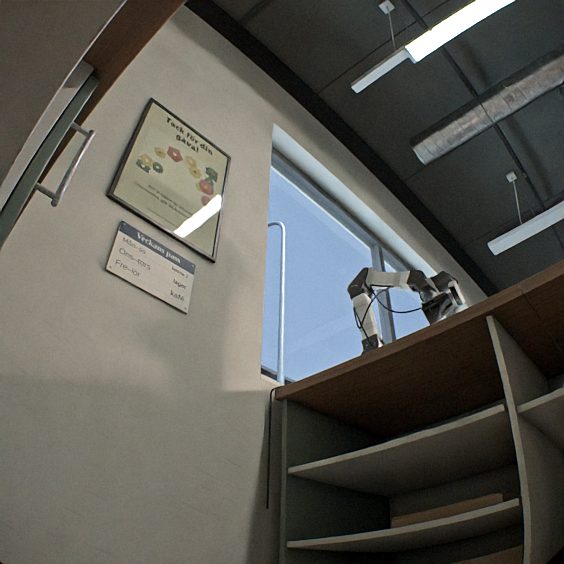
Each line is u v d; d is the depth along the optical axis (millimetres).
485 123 2871
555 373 1390
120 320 1233
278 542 1253
